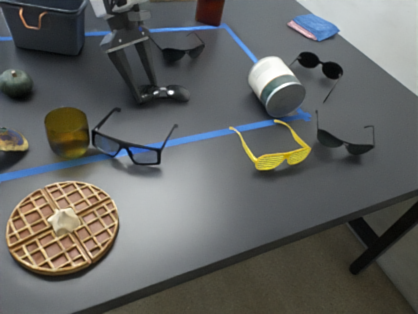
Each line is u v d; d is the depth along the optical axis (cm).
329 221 69.0
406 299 141.0
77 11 84.5
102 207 61.2
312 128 88.7
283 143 82.8
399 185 79.2
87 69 90.6
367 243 133.7
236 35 117.3
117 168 69.4
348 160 82.4
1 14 102.4
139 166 70.7
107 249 56.5
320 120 91.6
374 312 135.2
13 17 85.2
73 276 53.4
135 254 57.5
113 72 91.5
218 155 76.5
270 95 83.1
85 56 94.5
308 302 133.7
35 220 57.5
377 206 75.8
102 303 51.5
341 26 141.7
